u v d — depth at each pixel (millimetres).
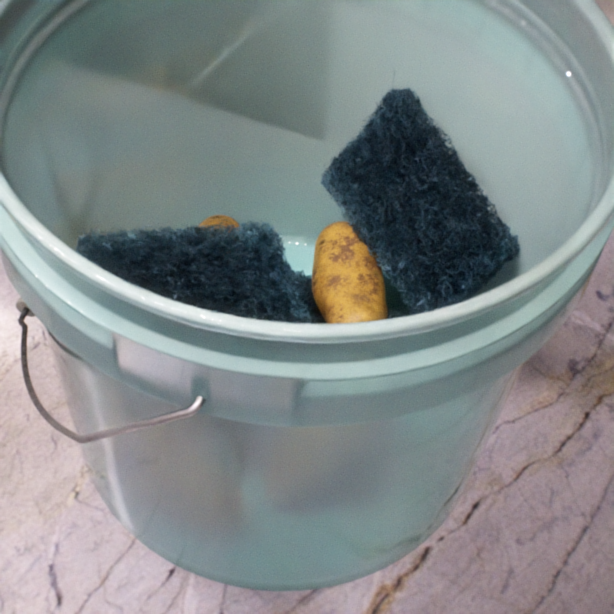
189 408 475
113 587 666
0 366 756
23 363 614
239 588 669
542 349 787
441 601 670
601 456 736
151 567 674
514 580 681
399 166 702
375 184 715
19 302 661
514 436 742
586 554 693
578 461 733
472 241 680
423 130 681
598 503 715
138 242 681
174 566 675
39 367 757
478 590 676
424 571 681
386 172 713
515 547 694
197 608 660
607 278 829
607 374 776
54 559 674
